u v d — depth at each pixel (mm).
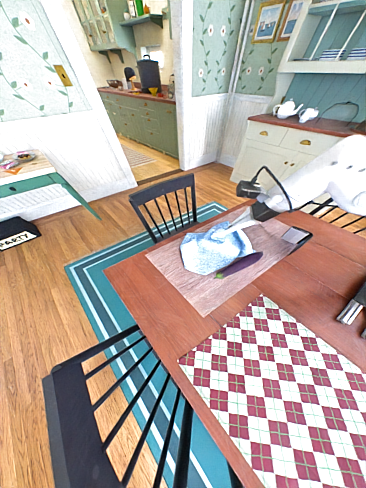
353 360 349
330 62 1001
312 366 343
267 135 1450
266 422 292
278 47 1293
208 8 1167
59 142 1322
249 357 356
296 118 1366
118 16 1976
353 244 564
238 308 428
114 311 1067
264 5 1196
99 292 1158
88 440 234
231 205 1823
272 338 379
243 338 381
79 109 1227
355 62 937
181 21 1140
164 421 735
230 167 2468
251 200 753
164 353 365
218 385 327
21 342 964
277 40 1266
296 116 1412
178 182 689
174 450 680
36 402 790
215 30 1290
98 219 1712
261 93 1581
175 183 686
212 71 1525
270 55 1357
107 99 2944
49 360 902
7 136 1133
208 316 416
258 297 445
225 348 368
